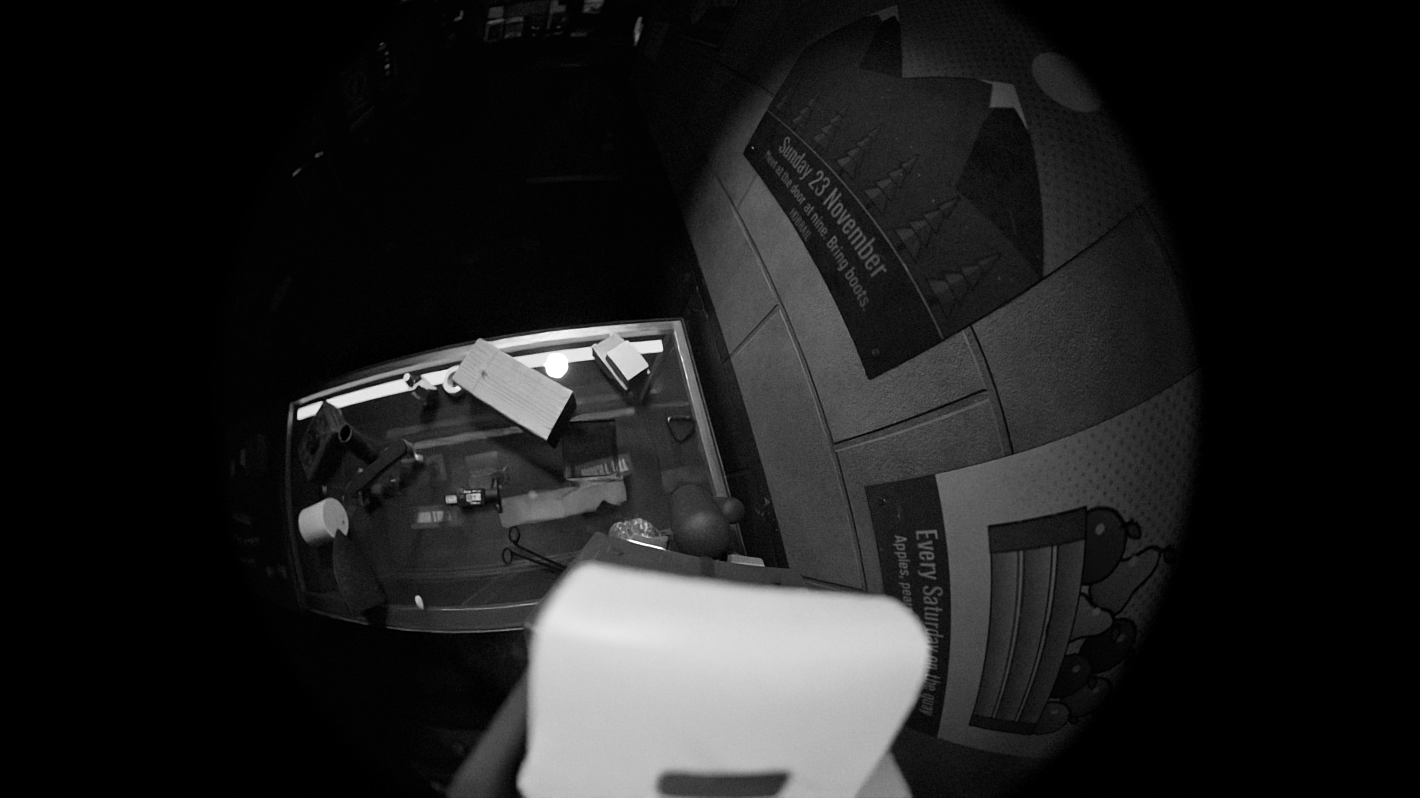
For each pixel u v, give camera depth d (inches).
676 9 14.60
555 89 78.20
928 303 7.46
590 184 41.96
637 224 40.52
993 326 5.48
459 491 13.84
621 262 55.97
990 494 5.87
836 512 12.90
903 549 9.16
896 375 9.26
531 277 59.36
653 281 35.64
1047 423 4.07
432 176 54.21
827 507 13.48
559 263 63.35
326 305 28.74
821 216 10.74
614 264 65.22
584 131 43.01
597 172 38.80
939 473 7.80
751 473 20.20
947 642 6.20
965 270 5.88
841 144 8.31
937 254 6.63
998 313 5.22
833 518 13.11
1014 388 5.10
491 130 71.61
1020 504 4.78
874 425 10.51
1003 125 2.33
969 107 2.95
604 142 43.19
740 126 13.71
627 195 45.94
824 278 11.59
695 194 21.30
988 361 5.84
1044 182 2.19
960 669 5.08
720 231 18.88
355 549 7.66
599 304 63.82
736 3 7.59
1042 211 2.72
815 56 6.63
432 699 17.47
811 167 10.24
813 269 12.10
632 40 112.63
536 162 35.18
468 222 56.30
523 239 61.57
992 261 4.92
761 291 16.06
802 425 14.70
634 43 109.87
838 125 7.95
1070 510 2.99
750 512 21.04
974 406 6.48
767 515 18.88
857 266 9.84
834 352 12.00
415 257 46.89
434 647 24.99
